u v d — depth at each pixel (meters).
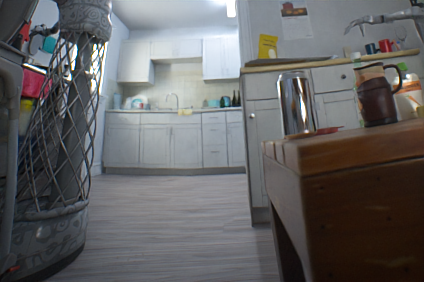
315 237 0.200
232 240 1.020
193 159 3.154
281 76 0.491
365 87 0.506
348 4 2.505
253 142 1.372
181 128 3.357
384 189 0.216
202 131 3.334
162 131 3.333
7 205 0.736
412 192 0.214
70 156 1.046
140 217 1.366
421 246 0.195
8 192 0.743
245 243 0.982
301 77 0.470
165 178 2.860
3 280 0.701
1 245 0.716
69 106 1.097
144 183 2.494
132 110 3.453
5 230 0.725
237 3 2.505
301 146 0.240
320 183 0.222
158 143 3.251
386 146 0.235
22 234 0.822
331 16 2.443
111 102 3.693
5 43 0.780
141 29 4.736
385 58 1.599
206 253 0.912
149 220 1.315
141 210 1.507
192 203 1.686
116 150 3.188
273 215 0.443
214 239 1.040
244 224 1.211
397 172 0.223
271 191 0.444
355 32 2.355
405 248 0.194
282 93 0.469
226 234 1.091
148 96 4.154
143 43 4.268
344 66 1.576
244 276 0.750
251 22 2.428
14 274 0.773
